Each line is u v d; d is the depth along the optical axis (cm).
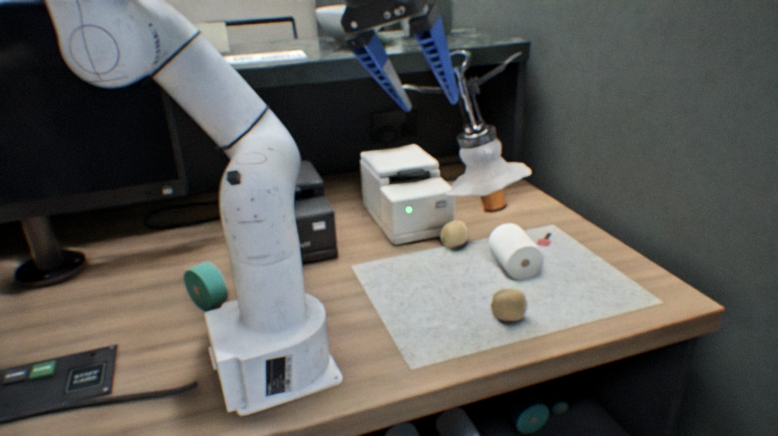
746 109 75.9
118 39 50.4
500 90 124.8
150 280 92.1
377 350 74.1
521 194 118.3
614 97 99.5
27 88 78.2
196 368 72.1
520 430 102.4
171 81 64.5
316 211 92.3
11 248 104.1
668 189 91.4
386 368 70.8
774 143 73.0
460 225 96.2
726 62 77.5
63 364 73.1
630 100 96.0
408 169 101.8
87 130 82.9
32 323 82.3
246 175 57.2
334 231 93.9
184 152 119.7
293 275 63.6
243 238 59.3
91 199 87.1
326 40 123.8
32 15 74.9
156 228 109.1
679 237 90.9
